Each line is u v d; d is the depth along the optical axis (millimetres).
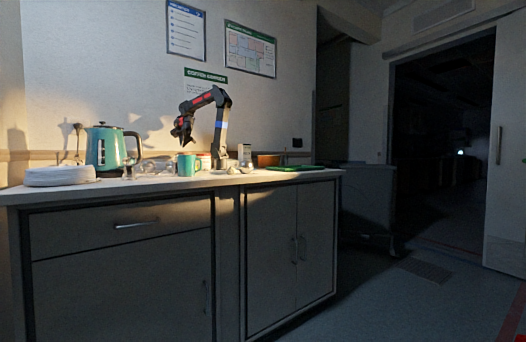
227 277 928
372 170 1963
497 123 1706
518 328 1172
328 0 1991
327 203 1268
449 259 1933
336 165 3106
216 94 1049
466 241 2328
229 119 1489
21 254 575
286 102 1767
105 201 675
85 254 647
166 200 768
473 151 8006
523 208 1605
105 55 1089
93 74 1066
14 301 565
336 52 3075
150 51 1200
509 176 1660
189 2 1304
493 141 1727
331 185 1281
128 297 715
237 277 956
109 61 1099
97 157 832
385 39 2492
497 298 1414
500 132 1693
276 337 1113
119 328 705
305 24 1844
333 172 1217
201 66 1363
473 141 7998
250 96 1574
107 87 1100
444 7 2022
